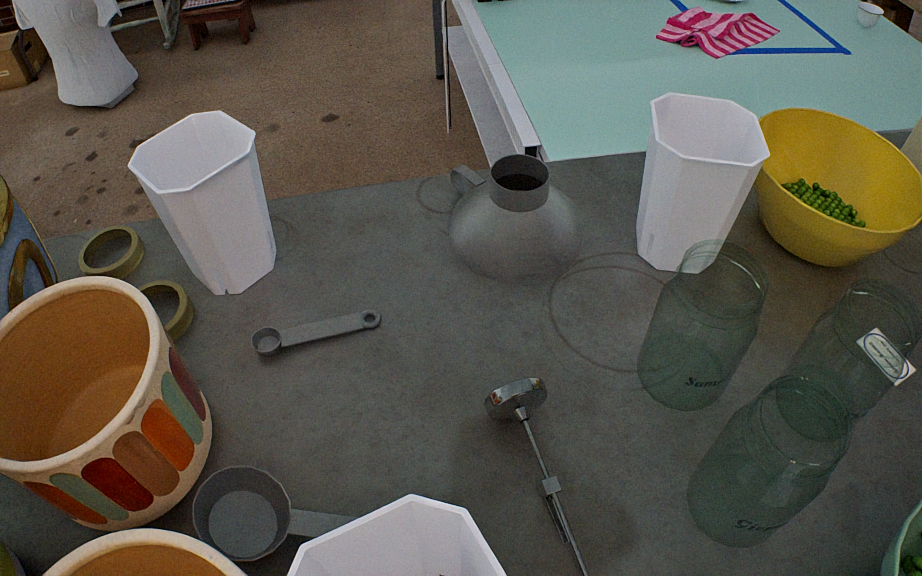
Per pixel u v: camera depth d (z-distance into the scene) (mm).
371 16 2978
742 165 457
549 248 560
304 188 2063
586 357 512
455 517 287
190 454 412
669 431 462
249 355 521
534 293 561
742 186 479
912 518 319
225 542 398
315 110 2391
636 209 634
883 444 438
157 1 2658
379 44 2758
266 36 2886
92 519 373
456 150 2180
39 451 413
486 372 506
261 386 499
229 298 565
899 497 405
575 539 408
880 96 1137
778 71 1187
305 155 2190
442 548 323
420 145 2206
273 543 406
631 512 419
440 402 487
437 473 446
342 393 494
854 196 617
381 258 595
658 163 494
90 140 2351
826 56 1249
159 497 391
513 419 475
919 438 438
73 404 460
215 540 397
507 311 548
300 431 471
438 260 591
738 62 1207
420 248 603
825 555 382
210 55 2788
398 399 490
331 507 428
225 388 498
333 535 276
